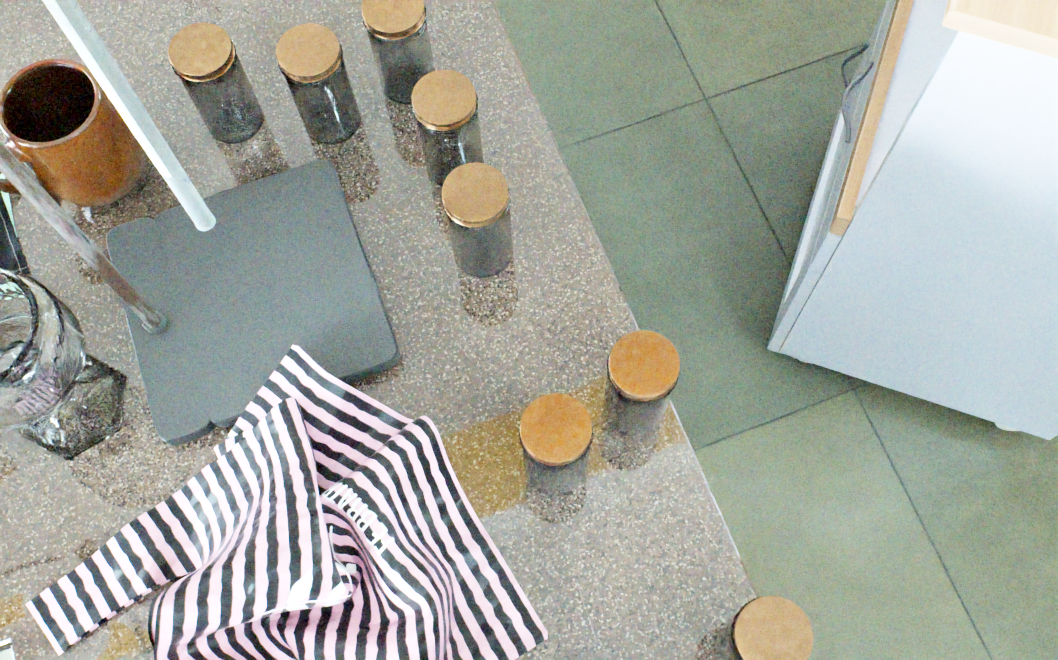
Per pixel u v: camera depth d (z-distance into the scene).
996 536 1.761
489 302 0.940
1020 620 1.713
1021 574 1.739
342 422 0.880
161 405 0.885
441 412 0.905
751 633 0.732
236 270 0.928
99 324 0.934
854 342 1.675
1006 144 1.125
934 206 1.271
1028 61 1.007
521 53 2.095
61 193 0.923
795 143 2.022
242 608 0.758
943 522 1.769
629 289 1.918
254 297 0.919
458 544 0.860
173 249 0.935
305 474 0.814
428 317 0.935
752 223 1.963
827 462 1.806
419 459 0.850
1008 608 1.720
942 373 1.667
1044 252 1.279
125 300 0.847
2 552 0.865
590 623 0.843
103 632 0.843
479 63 1.027
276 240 0.938
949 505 1.779
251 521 0.809
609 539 0.867
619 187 1.991
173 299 0.918
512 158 0.990
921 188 1.247
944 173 1.207
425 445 0.856
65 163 0.882
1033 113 1.069
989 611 1.719
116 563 0.854
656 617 0.845
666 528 0.869
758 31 2.110
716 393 1.849
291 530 0.784
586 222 0.967
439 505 0.859
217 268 0.928
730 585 0.853
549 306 0.938
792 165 2.005
